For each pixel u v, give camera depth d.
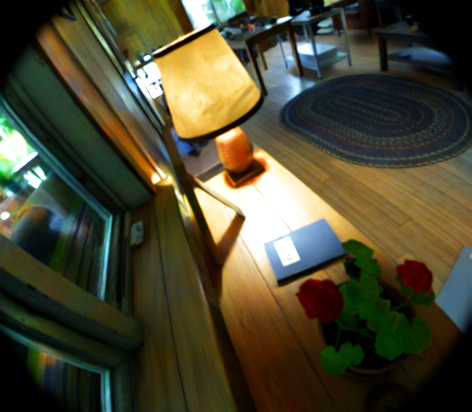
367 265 0.329
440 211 1.065
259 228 0.730
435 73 1.900
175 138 1.768
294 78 3.066
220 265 0.692
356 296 0.273
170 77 0.630
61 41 0.658
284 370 0.443
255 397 0.427
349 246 0.333
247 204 0.830
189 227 1.057
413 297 0.283
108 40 2.124
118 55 2.241
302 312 0.509
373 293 0.284
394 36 1.915
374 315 0.252
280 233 0.685
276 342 0.487
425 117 1.549
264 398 0.420
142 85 3.365
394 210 1.184
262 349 0.488
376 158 1.479
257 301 0.570
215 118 0.664
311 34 2.385
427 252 0.970
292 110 2.408
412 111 1.653
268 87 3.196
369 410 0.325
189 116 0.681
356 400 0.359
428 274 0.233
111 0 3.879
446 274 0.872
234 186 0.937
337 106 2.118
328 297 0.218
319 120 2.068
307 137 1.957
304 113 2.266
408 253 1.007
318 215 0.675
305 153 1.827
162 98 1.431
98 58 1.144
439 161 1.254
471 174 1.106
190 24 4.575
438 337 0.364
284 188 0.811
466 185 1.083
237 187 0.924
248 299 0.583
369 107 1.908
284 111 2.464
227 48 0.641
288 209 0.737
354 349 0.276
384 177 1.358
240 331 0.535
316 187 1.530
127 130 0.890
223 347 0.604
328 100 2.266
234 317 0.564
